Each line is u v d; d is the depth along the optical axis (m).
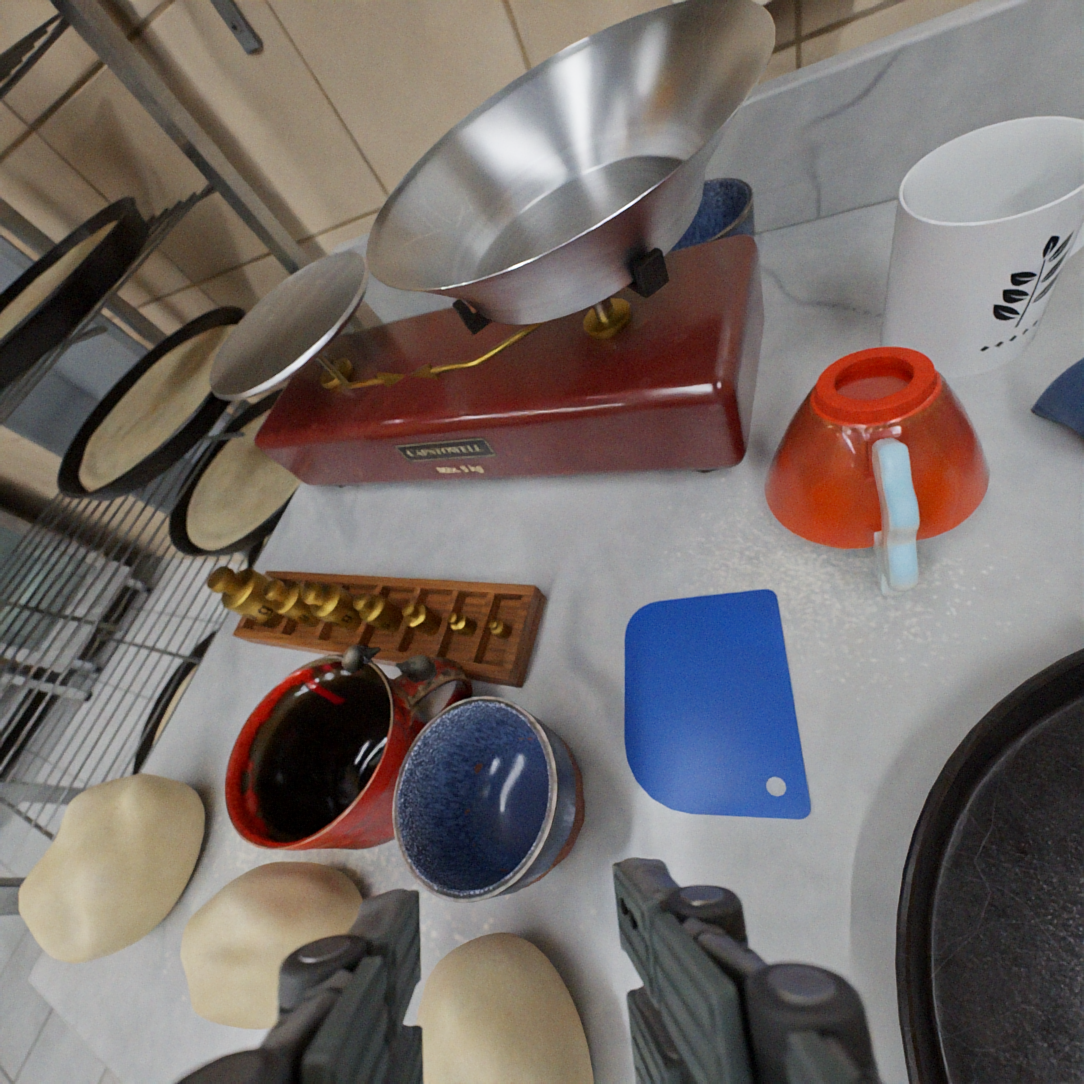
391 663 0.368
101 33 0.431
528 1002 0.208
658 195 0.193
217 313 0.714
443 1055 0.197
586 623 0.333
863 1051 0.063
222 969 0.246
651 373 0.292
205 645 0.836
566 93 0.300
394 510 0.473
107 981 0.354
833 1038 0.061
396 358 0.425
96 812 0.339
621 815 0.270
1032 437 0.275
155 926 0.346
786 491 0.285
